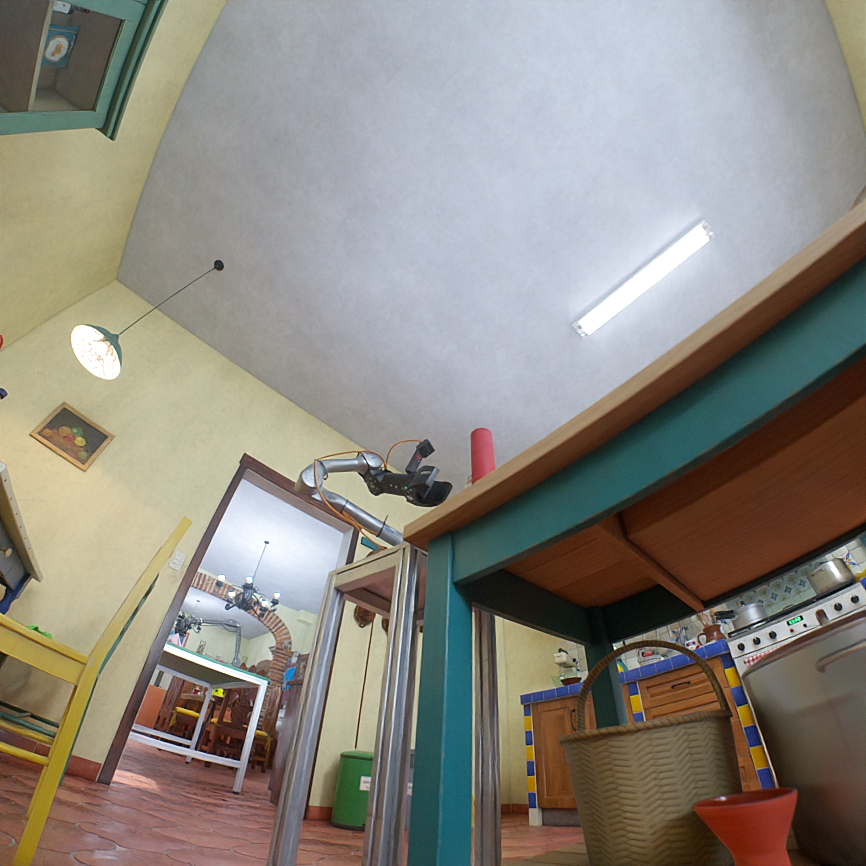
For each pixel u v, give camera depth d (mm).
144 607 1640
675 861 263
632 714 1744
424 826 358
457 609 612
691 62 1480
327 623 813
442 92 1773
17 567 1036
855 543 1604
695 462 420
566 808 1633
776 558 630
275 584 6130
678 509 517
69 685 1175
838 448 414
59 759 487
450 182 2128
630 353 2837
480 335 2839
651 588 895
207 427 2580
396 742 497
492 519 661
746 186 1884
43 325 1926
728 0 1216
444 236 2363
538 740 2049
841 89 1349
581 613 949
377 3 1448
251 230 2351
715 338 425
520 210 2213
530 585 860
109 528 1721
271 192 2180
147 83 1421
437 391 3207
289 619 6712
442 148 1992
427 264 2499
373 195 2200
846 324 313
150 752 2481
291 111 1845
